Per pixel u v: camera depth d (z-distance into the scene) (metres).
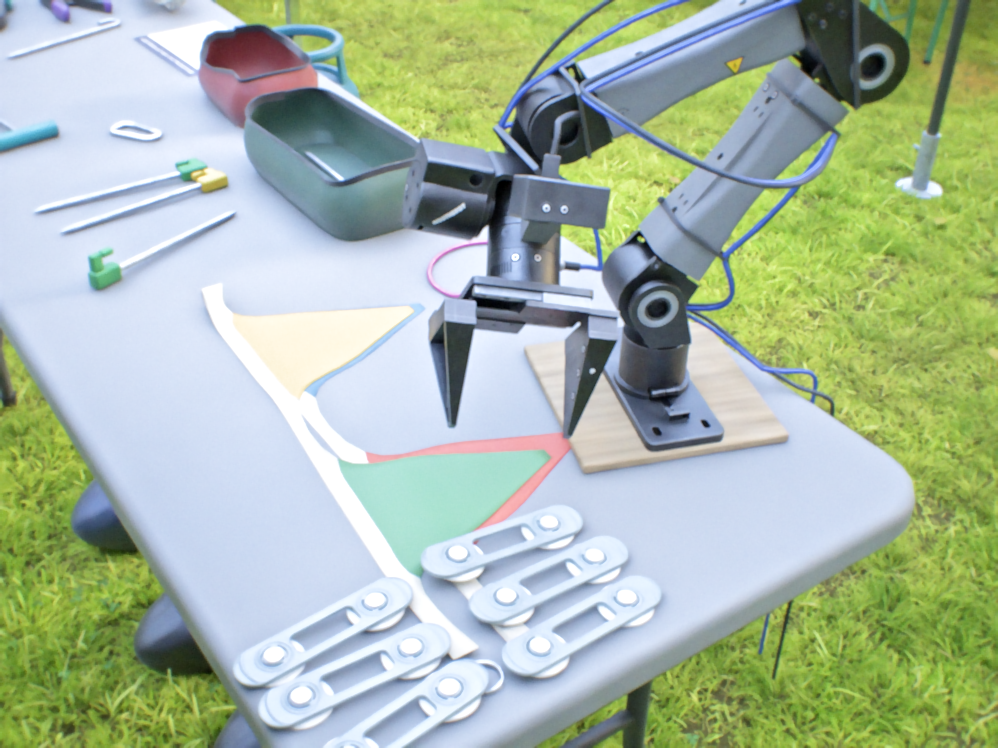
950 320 2.623
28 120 1.660
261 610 0.907
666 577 0.943
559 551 0.965
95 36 1.943
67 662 1.774
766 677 1.772
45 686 1.769
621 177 3.211
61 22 1.996
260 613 0.905
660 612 0.912
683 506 1.013
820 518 1.003
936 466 2.228
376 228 1.381
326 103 1.574
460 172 0.944
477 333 1.229
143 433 1.084
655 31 4.149
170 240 1.359
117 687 1.755
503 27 4.170
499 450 1.071
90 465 1.072
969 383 2.448
